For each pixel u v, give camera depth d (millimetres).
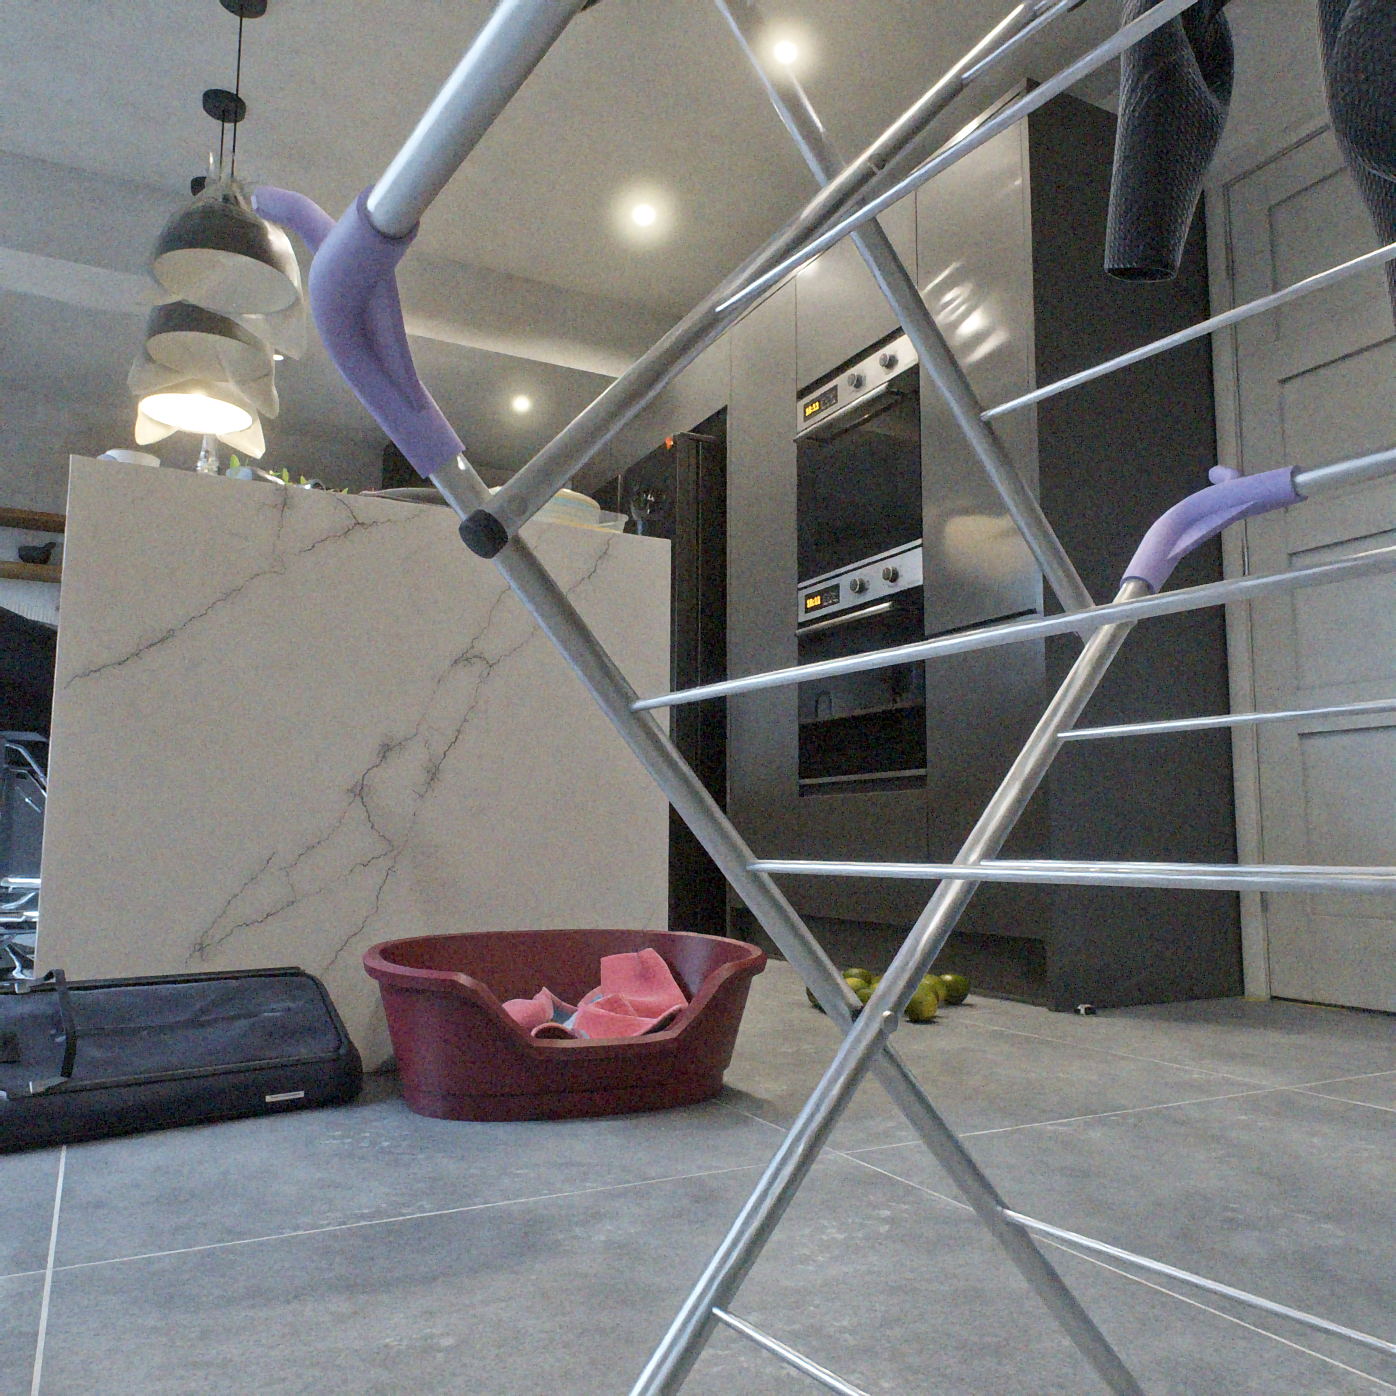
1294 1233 1052
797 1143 481
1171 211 752
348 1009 1761
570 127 3445
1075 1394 742
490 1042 1442
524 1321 851
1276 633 2712
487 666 1921
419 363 4384
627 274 4333
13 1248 999
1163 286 2850
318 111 3375
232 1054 1501
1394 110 558
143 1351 798
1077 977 2480
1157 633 2711
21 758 2891
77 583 1646
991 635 310
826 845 3254
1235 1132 1423
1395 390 2505
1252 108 2854
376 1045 1775
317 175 3698
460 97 300
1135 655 2668
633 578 2067
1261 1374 771
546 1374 766
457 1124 1446
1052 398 2626
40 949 1578
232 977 1629
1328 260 2665
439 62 3161
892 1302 890
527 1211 1106
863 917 3077
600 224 3984
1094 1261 980
